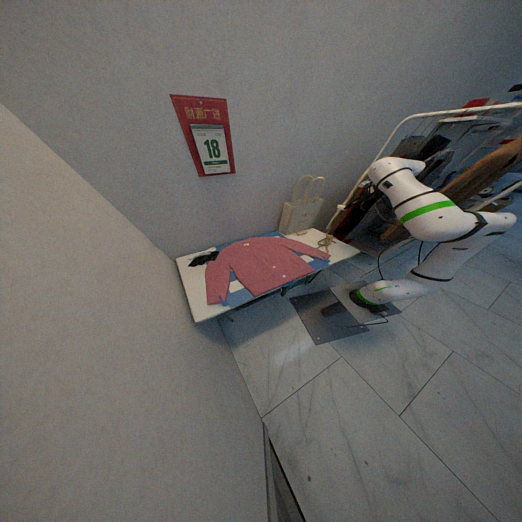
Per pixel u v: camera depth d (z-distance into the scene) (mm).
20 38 271
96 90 346
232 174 655
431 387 860
